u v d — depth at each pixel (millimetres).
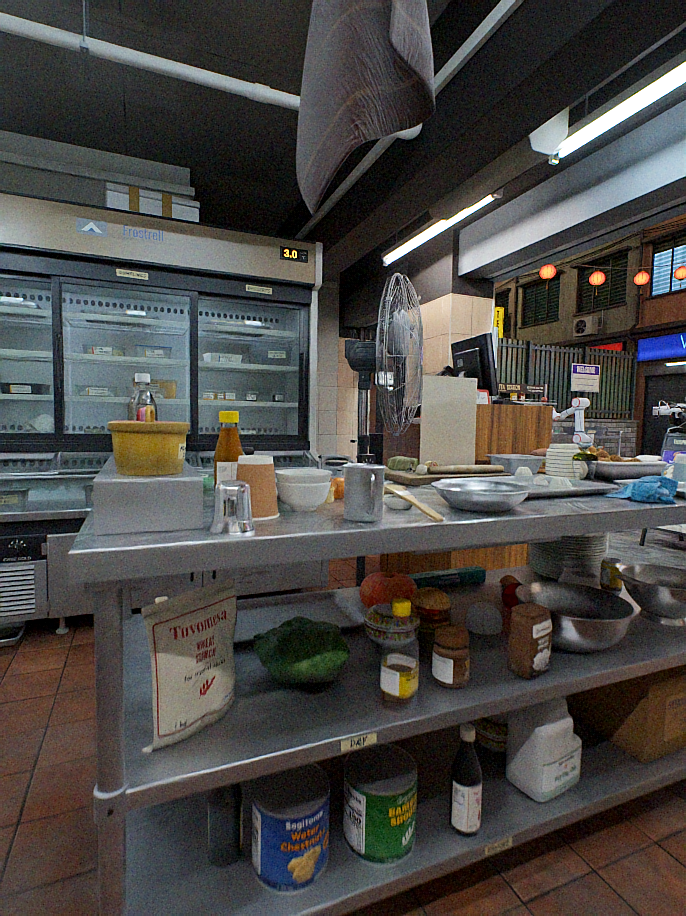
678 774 1249
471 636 1289
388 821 954
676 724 1304
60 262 2308
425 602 1290
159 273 2474
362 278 4623
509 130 1707
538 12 1402
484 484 1137
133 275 2429
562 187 2496
